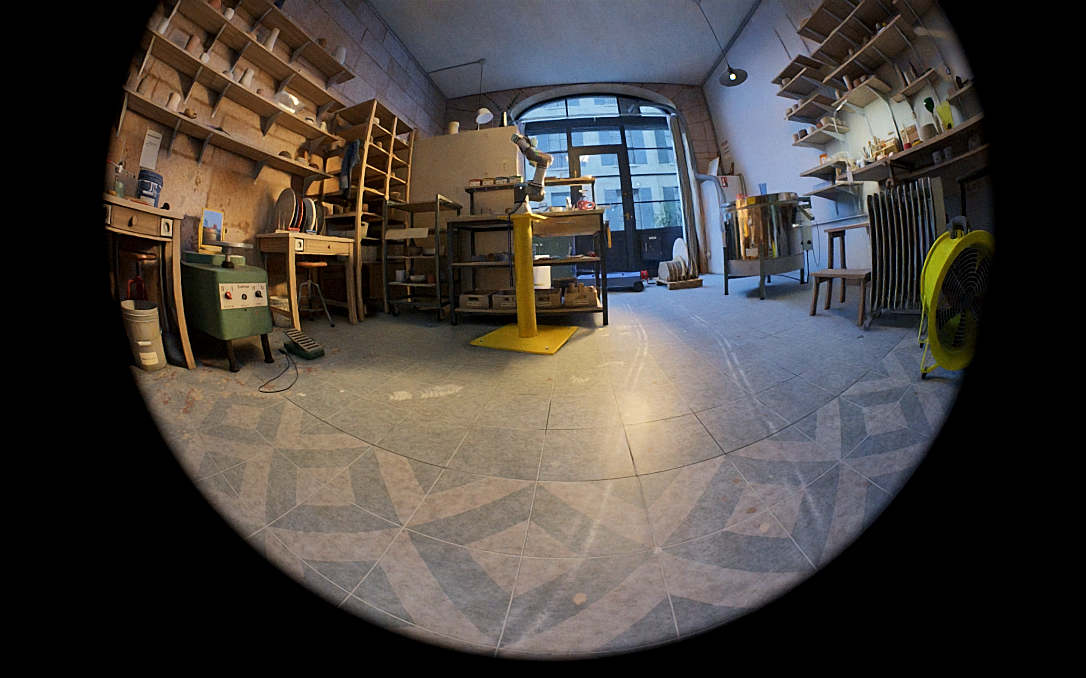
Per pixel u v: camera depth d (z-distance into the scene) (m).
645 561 0.135
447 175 2.569
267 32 0.892
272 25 0.878
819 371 0.491
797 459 0.220
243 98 0.825
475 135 2.603
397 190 2.599
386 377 0.848
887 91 0.708
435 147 2.626
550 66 3.952
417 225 2.525
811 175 1.702
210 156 0.675
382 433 0.484
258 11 0.670
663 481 0.335
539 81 4.364
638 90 4.446
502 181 2.345
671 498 0.278
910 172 0.566
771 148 2.654
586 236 4.378
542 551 0.186
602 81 4.396
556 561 0.162
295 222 1.297
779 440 0.313
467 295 1.865
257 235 1.095
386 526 0.175
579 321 1.871
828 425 0.251
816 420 0.298
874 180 1.033
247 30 0.685
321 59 1.500
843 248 0.977
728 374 0.739
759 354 0.808
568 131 4.652
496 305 1.839
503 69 3.947
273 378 0.523
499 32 3.090
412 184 2.592
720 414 0.522
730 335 1.116
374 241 2.060
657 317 1.746
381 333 1.436
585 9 2.731
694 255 3.931
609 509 0.284
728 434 0.423
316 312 1.577
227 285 0.482
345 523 0.135
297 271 1.498
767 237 1.676
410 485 0.316
